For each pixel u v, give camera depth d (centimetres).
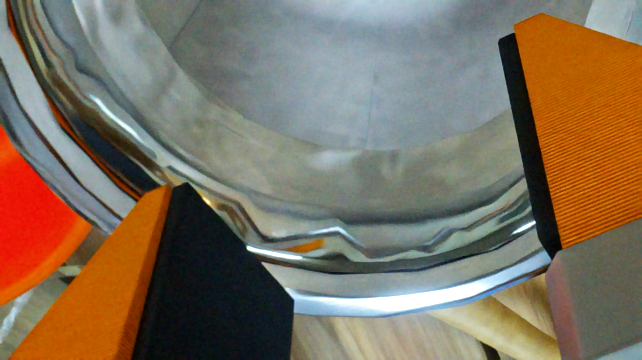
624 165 6.6
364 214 13.6
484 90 19.4
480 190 13.5
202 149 13.4
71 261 26.5
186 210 9.2
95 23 12.4
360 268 13.1
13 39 11.2
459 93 19.6
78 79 12.0
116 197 12.1
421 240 13.2
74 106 11.9
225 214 13.0
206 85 18.0
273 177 13.8
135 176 12.4
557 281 5.7
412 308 12.8
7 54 11.0
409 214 13.5
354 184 14.0
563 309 5.5
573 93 7.6
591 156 6.9
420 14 21.3
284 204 13.5
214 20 19.3
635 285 5.3
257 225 13.1
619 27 12.6
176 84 13.6
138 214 9.3
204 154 13.3
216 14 19.4
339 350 28.4
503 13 20.7
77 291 8.7
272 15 20.4
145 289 8.4
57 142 11.6
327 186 13.9
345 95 19.6
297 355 28.4
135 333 8.0
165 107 13.2
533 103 7.7
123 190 12.3
